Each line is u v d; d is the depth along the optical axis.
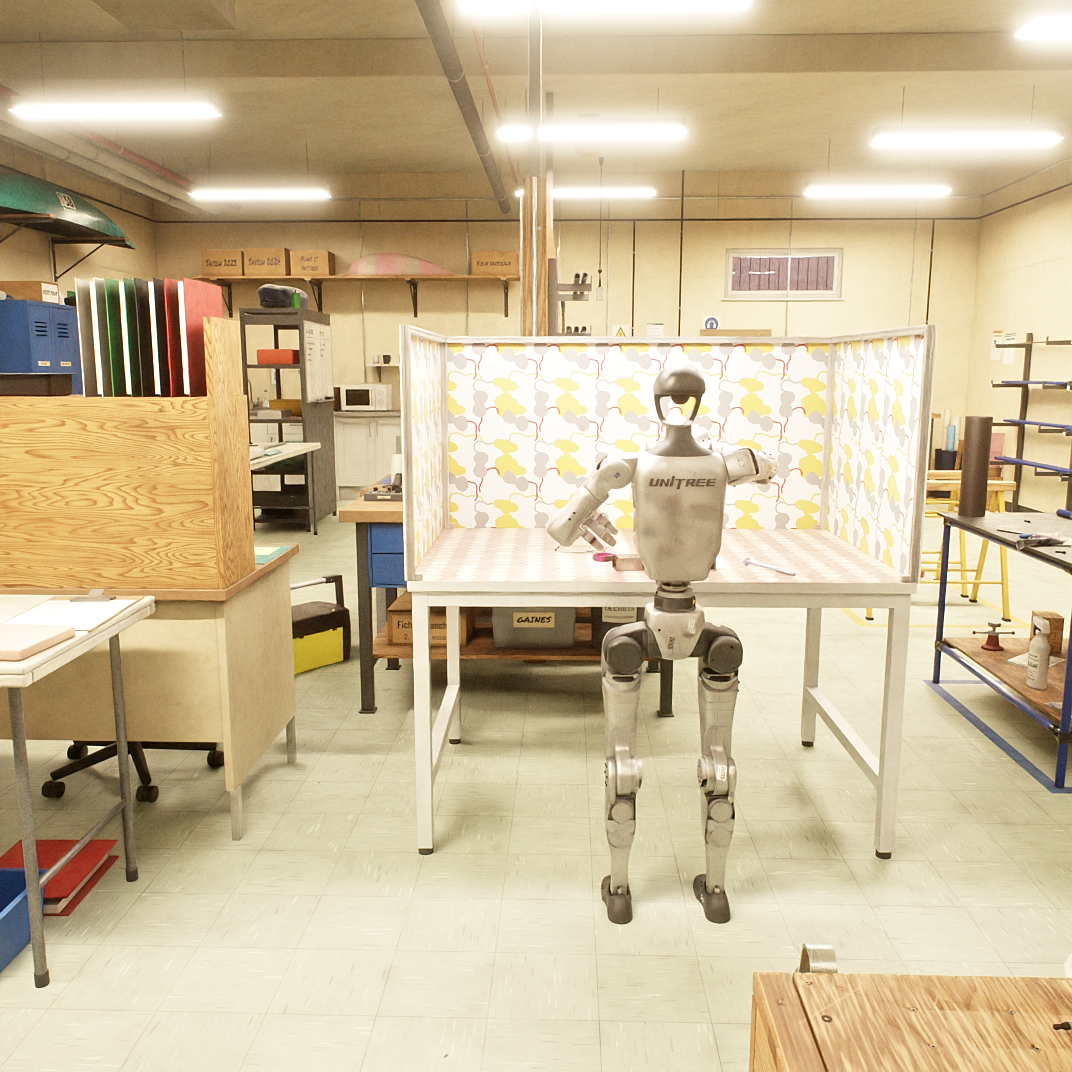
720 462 2.149
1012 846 2.704
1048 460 8.375
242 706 2.745
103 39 5.913
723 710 2.298
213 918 2.346
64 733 2.673
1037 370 8.581
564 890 2.473
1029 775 3.180
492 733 3.546
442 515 3.313
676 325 10.063
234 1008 2.015
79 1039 1.921
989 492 9.210
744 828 2.810
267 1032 1.942
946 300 9.934
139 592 2.551
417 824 2.637
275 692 3.056
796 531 3.288
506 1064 1.852
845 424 3.106
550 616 3.819
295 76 5.940
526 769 3.225
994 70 5.808
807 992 0.784
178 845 2.707
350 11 5.451
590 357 3.252
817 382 3.254
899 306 9.959
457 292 10.077
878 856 2.639
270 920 2.338
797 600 2.513
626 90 6.980
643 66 5.865
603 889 2.440
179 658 2.625
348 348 10.210
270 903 2.412
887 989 0.788
